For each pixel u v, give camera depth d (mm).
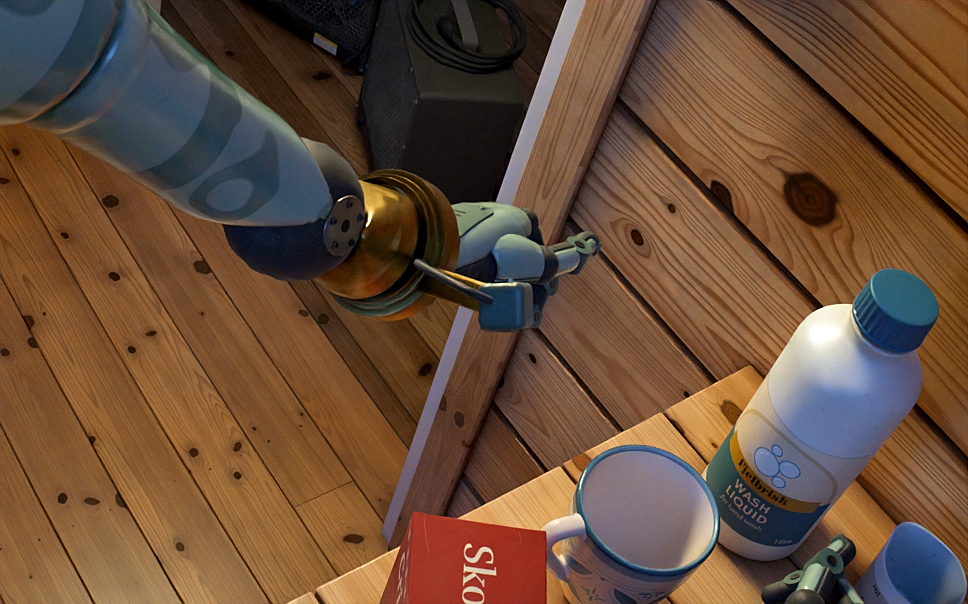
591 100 1015
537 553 653
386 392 1747
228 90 406
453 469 1373
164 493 1534
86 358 1640
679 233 997
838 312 754
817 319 752
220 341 1726
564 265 612
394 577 672
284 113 2091
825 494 781
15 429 1533
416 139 1815
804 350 738
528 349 1211
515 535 657
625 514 789
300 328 1783
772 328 946
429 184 539
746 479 798
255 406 1667
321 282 516
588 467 731
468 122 1814
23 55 317
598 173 1054
